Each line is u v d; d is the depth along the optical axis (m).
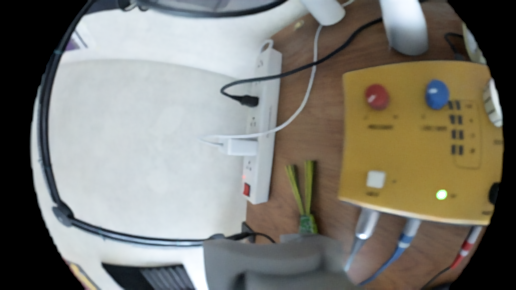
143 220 0.395
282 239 0.141
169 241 0.179
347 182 0.099
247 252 0.068
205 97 0.550
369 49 0.112
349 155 0.099
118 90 0.302
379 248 0.091
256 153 0.230
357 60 0.129
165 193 0.473
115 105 0.306
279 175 0.241
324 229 0.158
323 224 0.161
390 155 0.072
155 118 0.430
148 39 0.235
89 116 0.223
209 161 0.595
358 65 0.129
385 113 0.075
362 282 0.082
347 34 0.132
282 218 0.226
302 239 0.095
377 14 0.083
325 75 0.171
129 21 0.120
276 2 0.065
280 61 0.241
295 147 0.215
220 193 0.638
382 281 0.065
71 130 0.152
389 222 0.093
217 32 0.285
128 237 0.121
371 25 0.098
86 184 0.214
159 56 0.354
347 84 0.100
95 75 0.199
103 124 0.279
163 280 0.365
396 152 0.069
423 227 0.058
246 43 0.348
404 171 0.063
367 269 0.091
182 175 0.521
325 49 0.166
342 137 0.153
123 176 0.352
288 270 0.051
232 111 0.639
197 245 0.225
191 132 0.533
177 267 0.455
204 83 0.537
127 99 0.339
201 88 0.532
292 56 0.225
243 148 0.213
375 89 0.069
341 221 0.141
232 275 0.059
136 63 0.325
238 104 0.653
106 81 0.251
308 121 0.197
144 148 0.412
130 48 0.238
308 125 0.196
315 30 0.176
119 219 0.314
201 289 0.538
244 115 0.681
